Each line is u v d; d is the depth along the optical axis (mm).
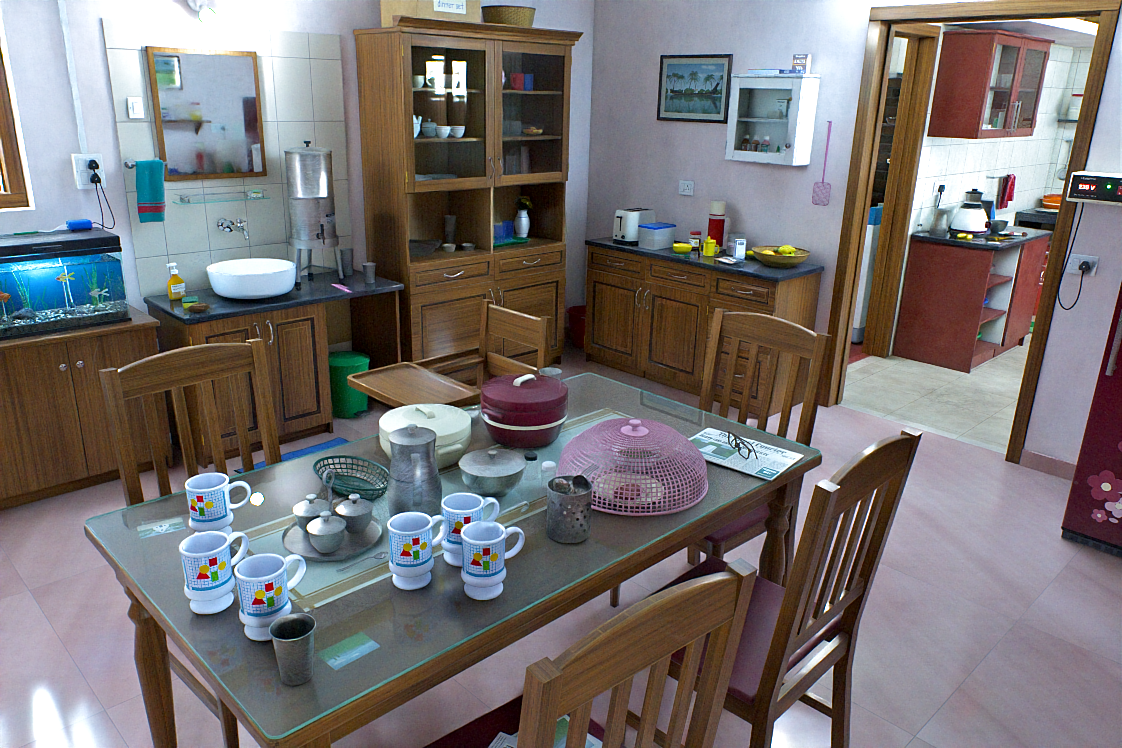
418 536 1564
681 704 1331
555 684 1049
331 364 4329
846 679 2088
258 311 3774
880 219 5747
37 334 3335
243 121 4003
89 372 3460
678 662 1916
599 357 5435
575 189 5693
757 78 4484
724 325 2845
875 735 2319
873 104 4268
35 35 3369
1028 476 3958
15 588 2889
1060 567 3186
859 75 4256
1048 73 6545
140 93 3680
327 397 4155
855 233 4479
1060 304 3780
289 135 4197
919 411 4753
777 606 2116
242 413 2375
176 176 3854
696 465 2135
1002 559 3232
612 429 2041
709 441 2310
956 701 2459
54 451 3441
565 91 4838
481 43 4353
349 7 4257
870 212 5700
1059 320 3828
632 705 2410
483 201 4727
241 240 4159
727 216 5002
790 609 1675
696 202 5142
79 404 3463
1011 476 3953
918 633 2769
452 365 2974
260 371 2389
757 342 2757
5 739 2228
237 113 3974
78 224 3524
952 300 5418
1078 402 3841
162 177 3747
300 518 1755
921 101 5193
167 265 3804
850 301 4633
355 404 4427
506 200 5268
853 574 1919
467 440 2135
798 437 2659
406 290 4451
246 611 1424
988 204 5847
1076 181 3552
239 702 1298
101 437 3557
